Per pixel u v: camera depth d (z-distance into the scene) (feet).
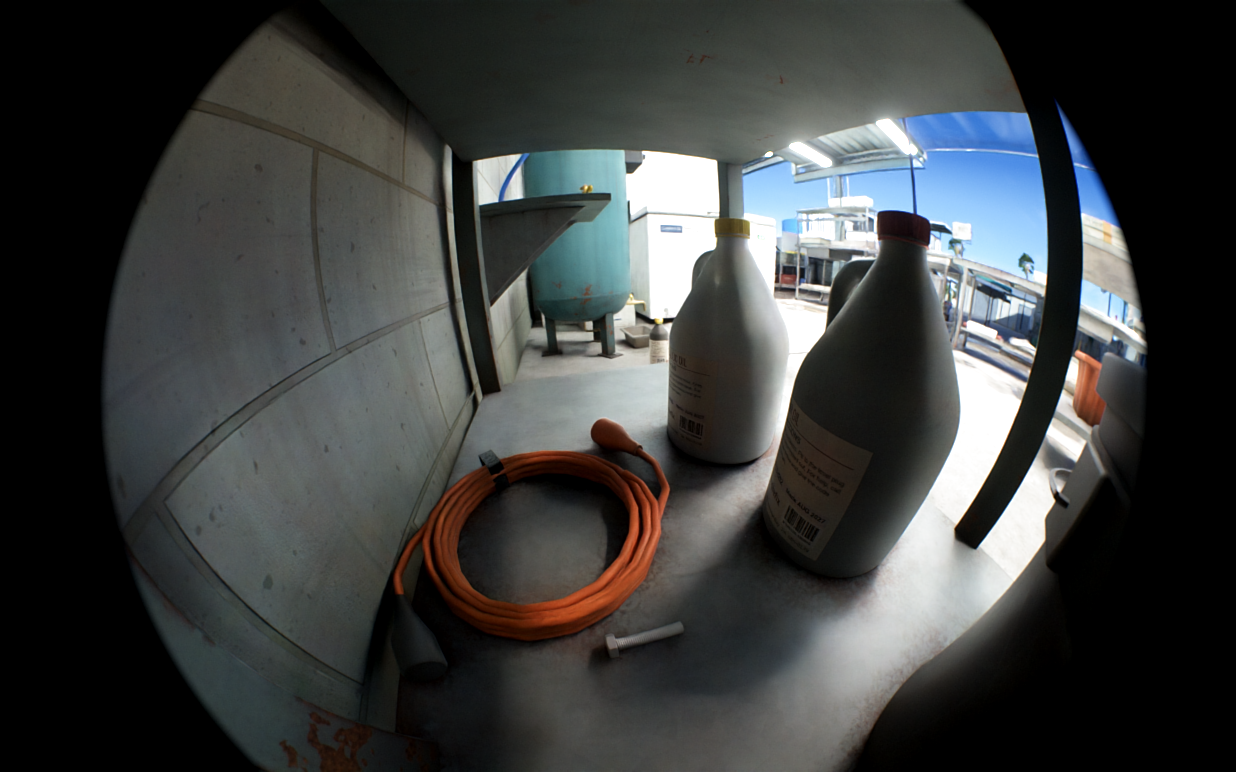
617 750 0.300
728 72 0.590
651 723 0.359
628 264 4.373
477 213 1.519
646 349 5.029
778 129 0.980
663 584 0.707
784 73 0.511
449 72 0.446
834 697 0.311
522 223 1.975
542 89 0.710
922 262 0.385
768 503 0.822
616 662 0.505
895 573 0.551
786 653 0.461
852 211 8.355
